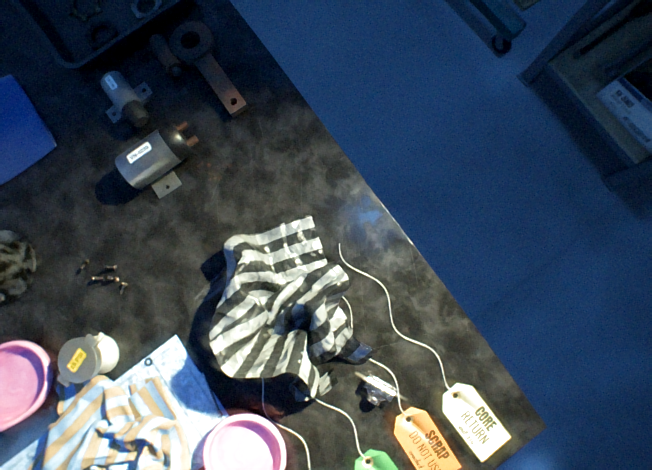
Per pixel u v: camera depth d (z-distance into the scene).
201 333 0.582
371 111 1.706
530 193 1.626
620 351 1.504
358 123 1.698
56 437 0.531
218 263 0.600
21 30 0.682
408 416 0.555
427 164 1.658
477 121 1.687
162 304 0.591
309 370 0.487
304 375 0.472
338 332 0.563
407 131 1.686
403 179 1.649
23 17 0.686
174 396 0.563
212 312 0.587
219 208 0.615
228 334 0.497
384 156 1.669
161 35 0.646
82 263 0.605
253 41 0.666
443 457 0.543
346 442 0.551
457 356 0.568
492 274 1.571
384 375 0.566
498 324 1.536
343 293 0.535
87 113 0.651
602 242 1.582
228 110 0.623
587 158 1.647
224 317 0.524
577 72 1.505
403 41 1.762
